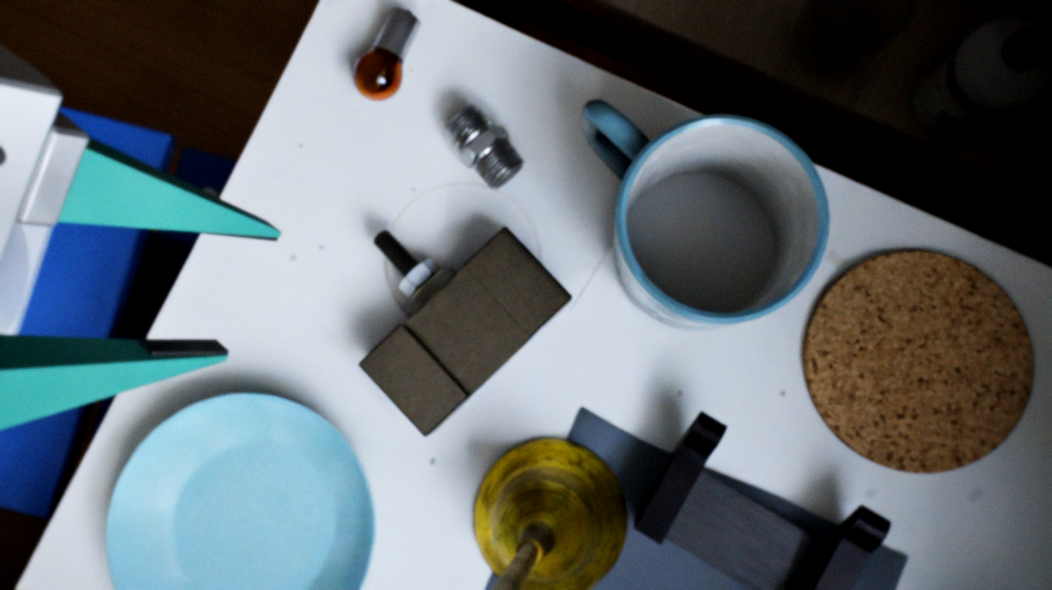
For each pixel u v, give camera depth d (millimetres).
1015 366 470
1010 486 470
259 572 474
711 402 479
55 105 270
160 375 364
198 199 337
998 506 469
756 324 482
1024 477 470
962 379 470
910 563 468
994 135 995
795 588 457
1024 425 473
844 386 472
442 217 493
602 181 493
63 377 331
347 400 485
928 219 485
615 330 484
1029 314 478
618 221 393
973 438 467
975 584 466
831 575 437
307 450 477
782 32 1015
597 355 483
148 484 472
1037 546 466
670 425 478
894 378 471
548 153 495
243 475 479
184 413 466
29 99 264
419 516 478
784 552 459
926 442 467
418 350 456
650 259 481
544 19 1048
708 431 438
